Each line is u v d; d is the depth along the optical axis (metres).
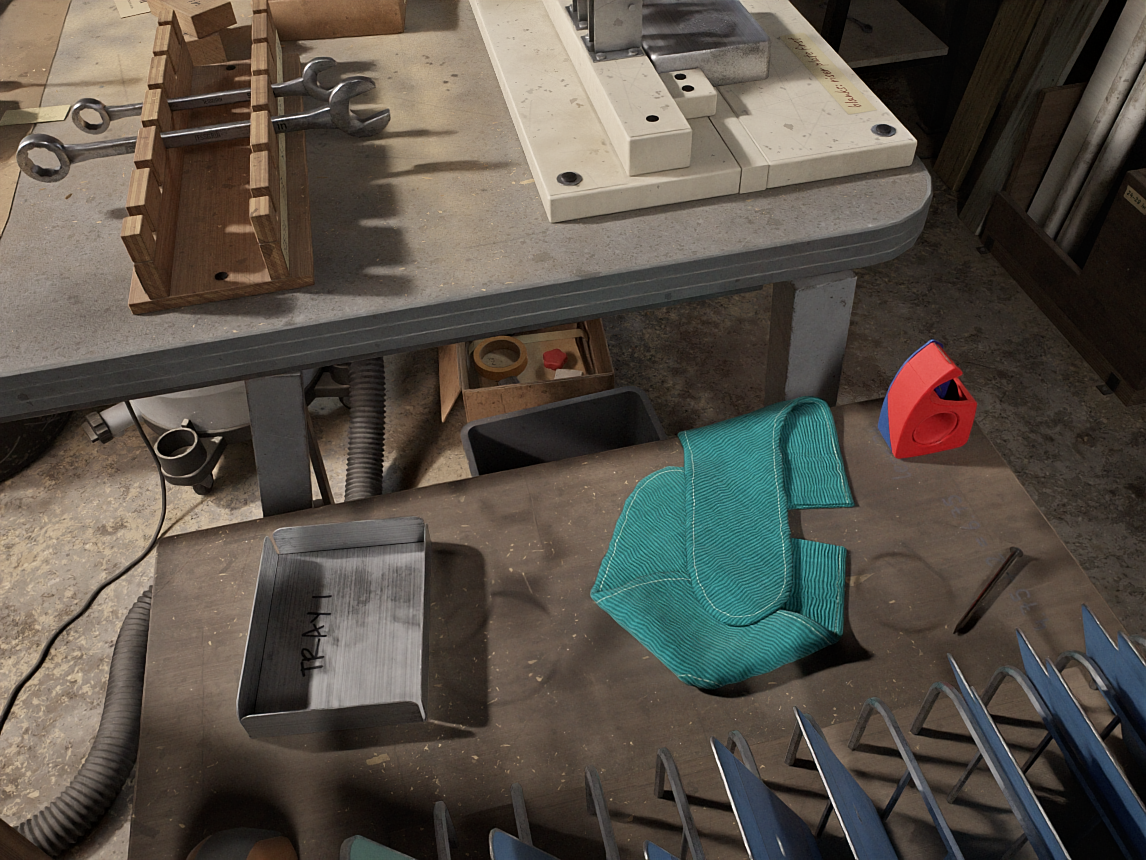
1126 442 1.685
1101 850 0.440
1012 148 1.987
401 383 1.843
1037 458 1.666
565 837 0.451
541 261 0.598
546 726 0.507
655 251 0.602
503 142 0.698
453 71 0.776
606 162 0.637
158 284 0.562
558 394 1.602
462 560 0.582
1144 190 1.603
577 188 0.617
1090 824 0.403
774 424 0.638
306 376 1.663
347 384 1.693
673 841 0.449
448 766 0.493
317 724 0.501
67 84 0.780
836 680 0.520
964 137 2.170
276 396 0.622
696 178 0.626
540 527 0.597
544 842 0.450
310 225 0.627
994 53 2.049
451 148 0.694
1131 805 0.340
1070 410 1.742
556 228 0.622
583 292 0.593
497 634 0.546
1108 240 1.708
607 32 0.673
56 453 1.743
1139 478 1.629
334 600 0.564
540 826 0.455
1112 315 1.734
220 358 0.565
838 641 0.536
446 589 0.568
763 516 0.590
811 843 0.432
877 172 0.656
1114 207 1.678
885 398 0.619
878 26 2.317
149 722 0.515
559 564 0.577
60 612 1.507
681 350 1.884
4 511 1.652
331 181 0.669
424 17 0.848
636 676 0.525
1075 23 1.814
